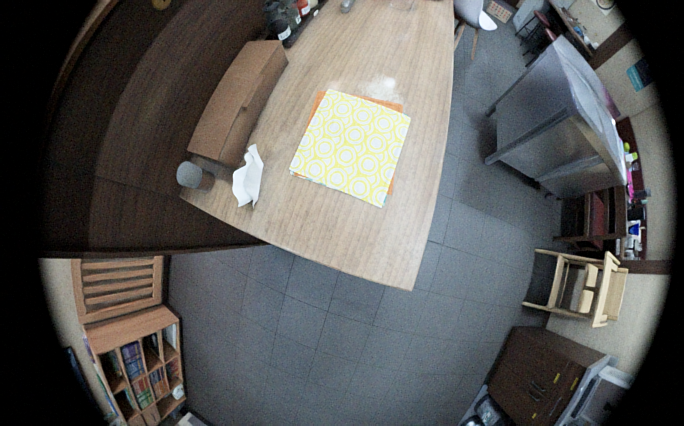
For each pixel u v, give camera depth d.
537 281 1.091
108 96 0.083
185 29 0.165
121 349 0.366
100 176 0.111
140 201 0.212
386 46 0.349
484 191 1.182
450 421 0.942
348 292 1.112
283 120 0.326
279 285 1.116
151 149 0.208
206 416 0.905
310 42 0.353
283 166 0.315
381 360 1.051
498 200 1.174
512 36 1.450
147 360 0.612
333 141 0.316
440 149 0.318
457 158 1.210
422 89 0.334
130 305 0.615
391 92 0.332
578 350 0.447
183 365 0.986
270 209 0.306
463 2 0.767
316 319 1.090
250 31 0.325
